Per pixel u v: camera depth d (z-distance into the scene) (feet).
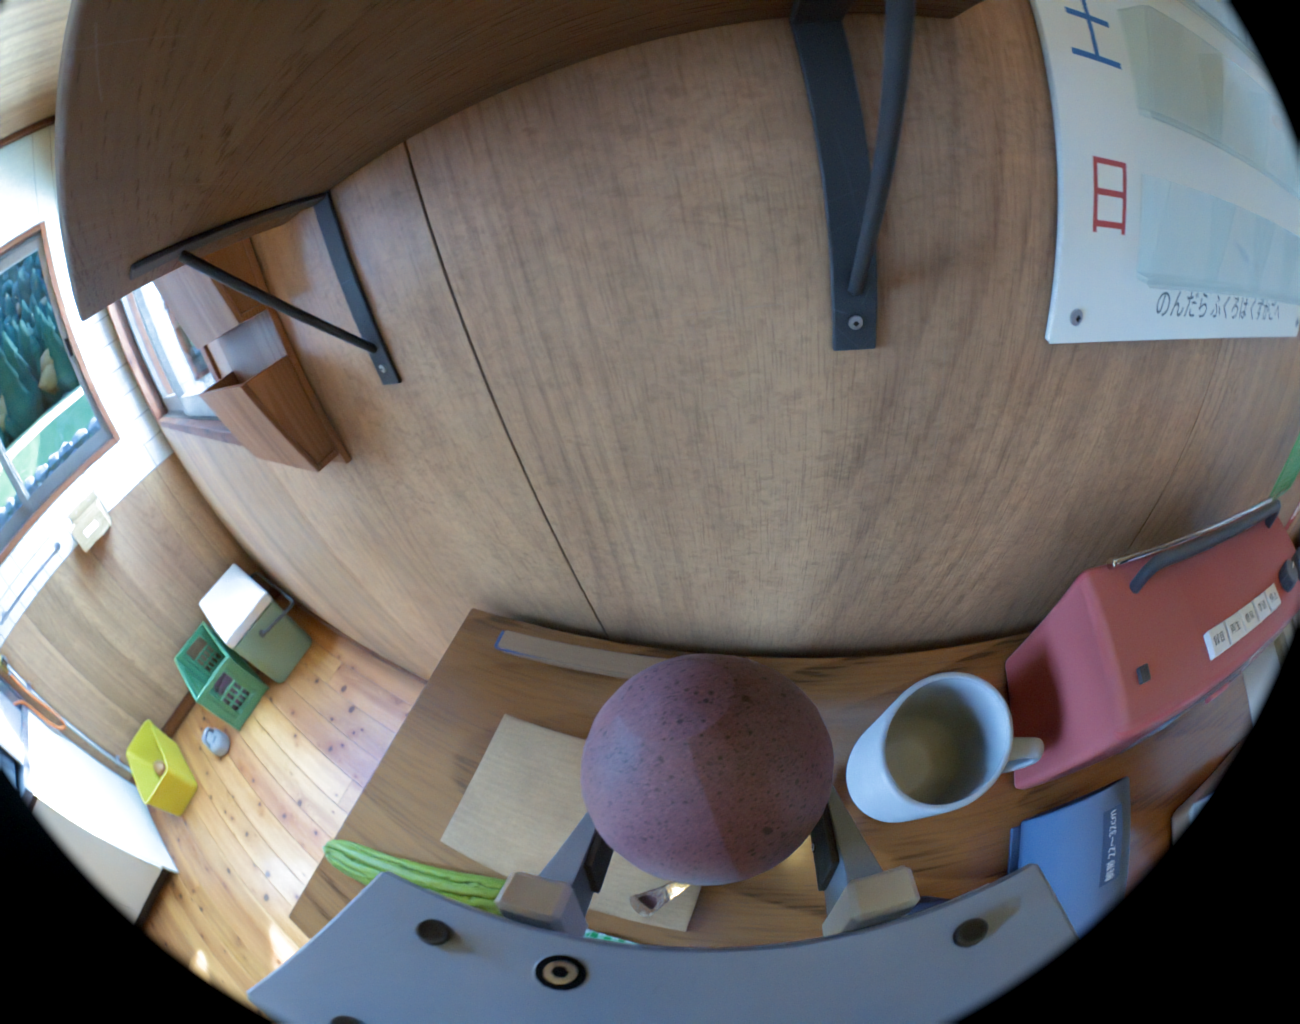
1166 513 0.326
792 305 0.481
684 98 0.393
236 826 1.139
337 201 0.598
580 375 0.631
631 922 0.320
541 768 0.686
